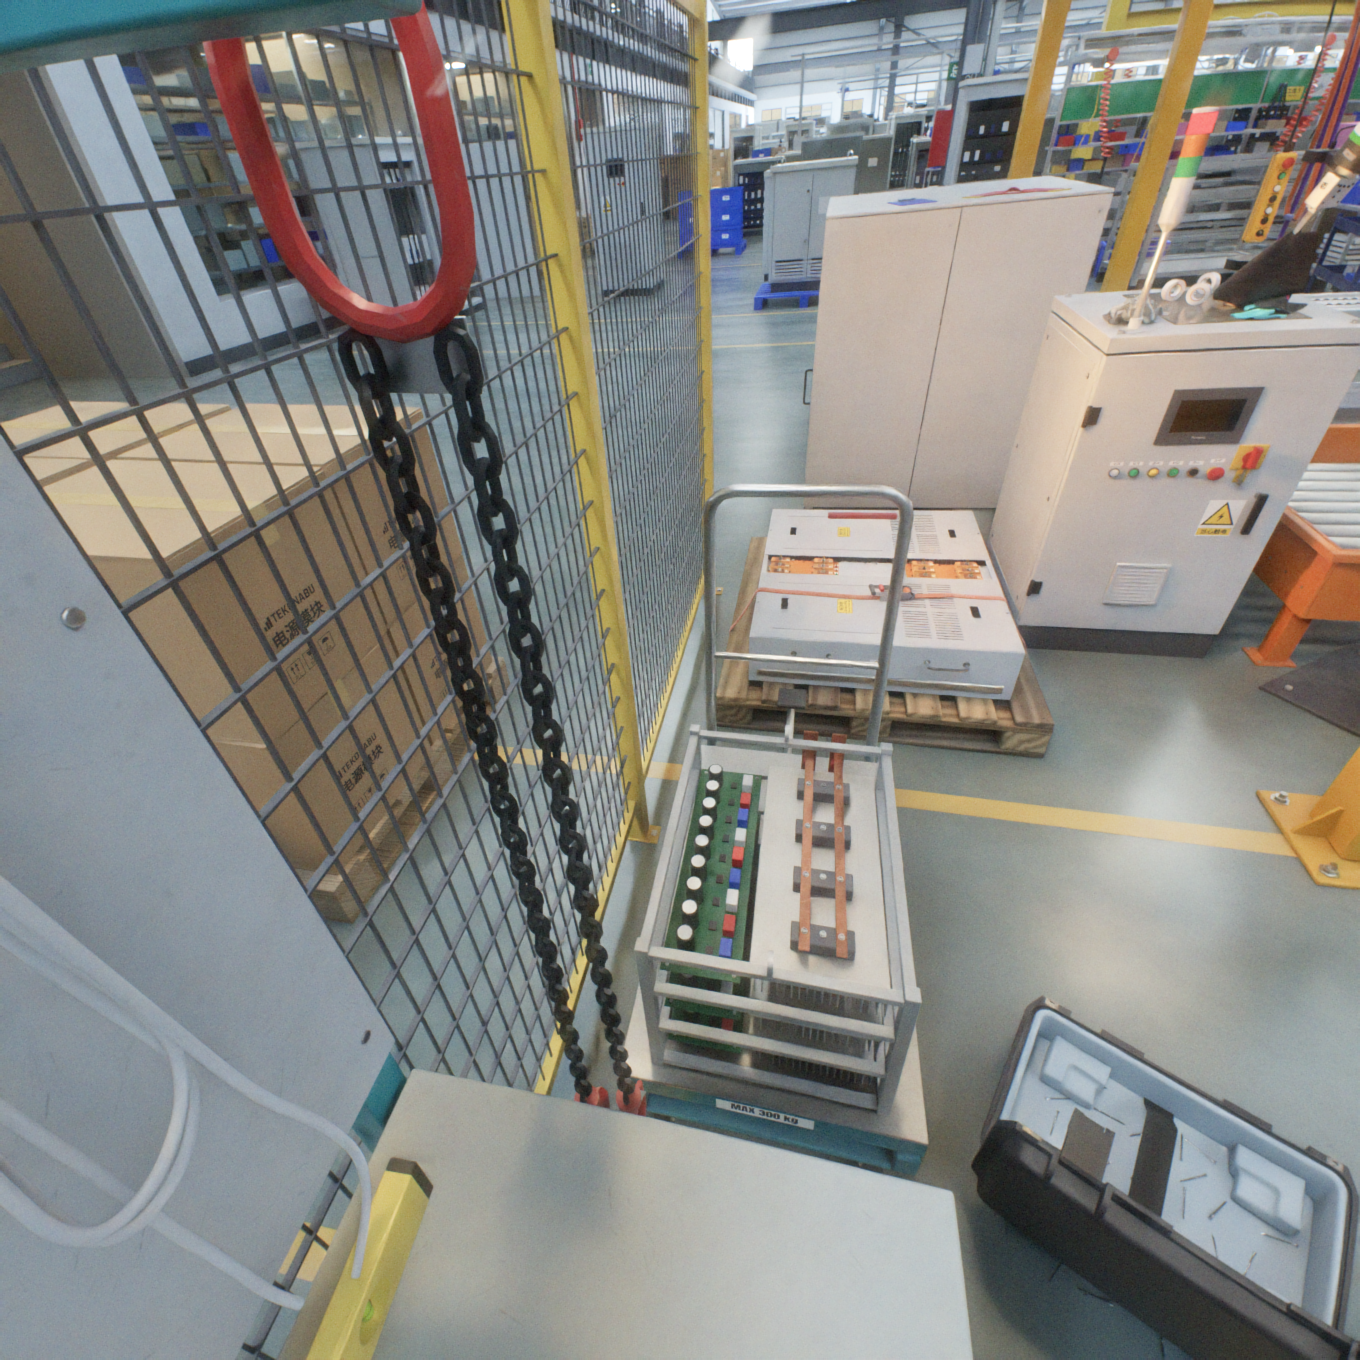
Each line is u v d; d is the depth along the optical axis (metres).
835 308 3.036
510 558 0.344
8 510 0.286
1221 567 2.206
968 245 2.816
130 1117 0.360
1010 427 3.180
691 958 0.968
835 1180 0.537
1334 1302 1.040
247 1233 0.447
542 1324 0.486
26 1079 0.310
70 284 0.395
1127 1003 1.498
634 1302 0.491
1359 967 1.534
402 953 0.775
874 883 1.108
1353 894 1.672
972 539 2.558
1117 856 1.788
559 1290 0.499
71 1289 0.336
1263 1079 1.373
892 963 1.046
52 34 0.167
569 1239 0.520
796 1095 1.129
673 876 1.193
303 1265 1.243
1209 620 2.316
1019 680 2.159
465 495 0.822
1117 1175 1.254
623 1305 0.490
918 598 2.255
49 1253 0.325
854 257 2.914
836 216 2.846
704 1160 0.552
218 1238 0.424
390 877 0.738
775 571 2.483
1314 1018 1.456
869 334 3.069
